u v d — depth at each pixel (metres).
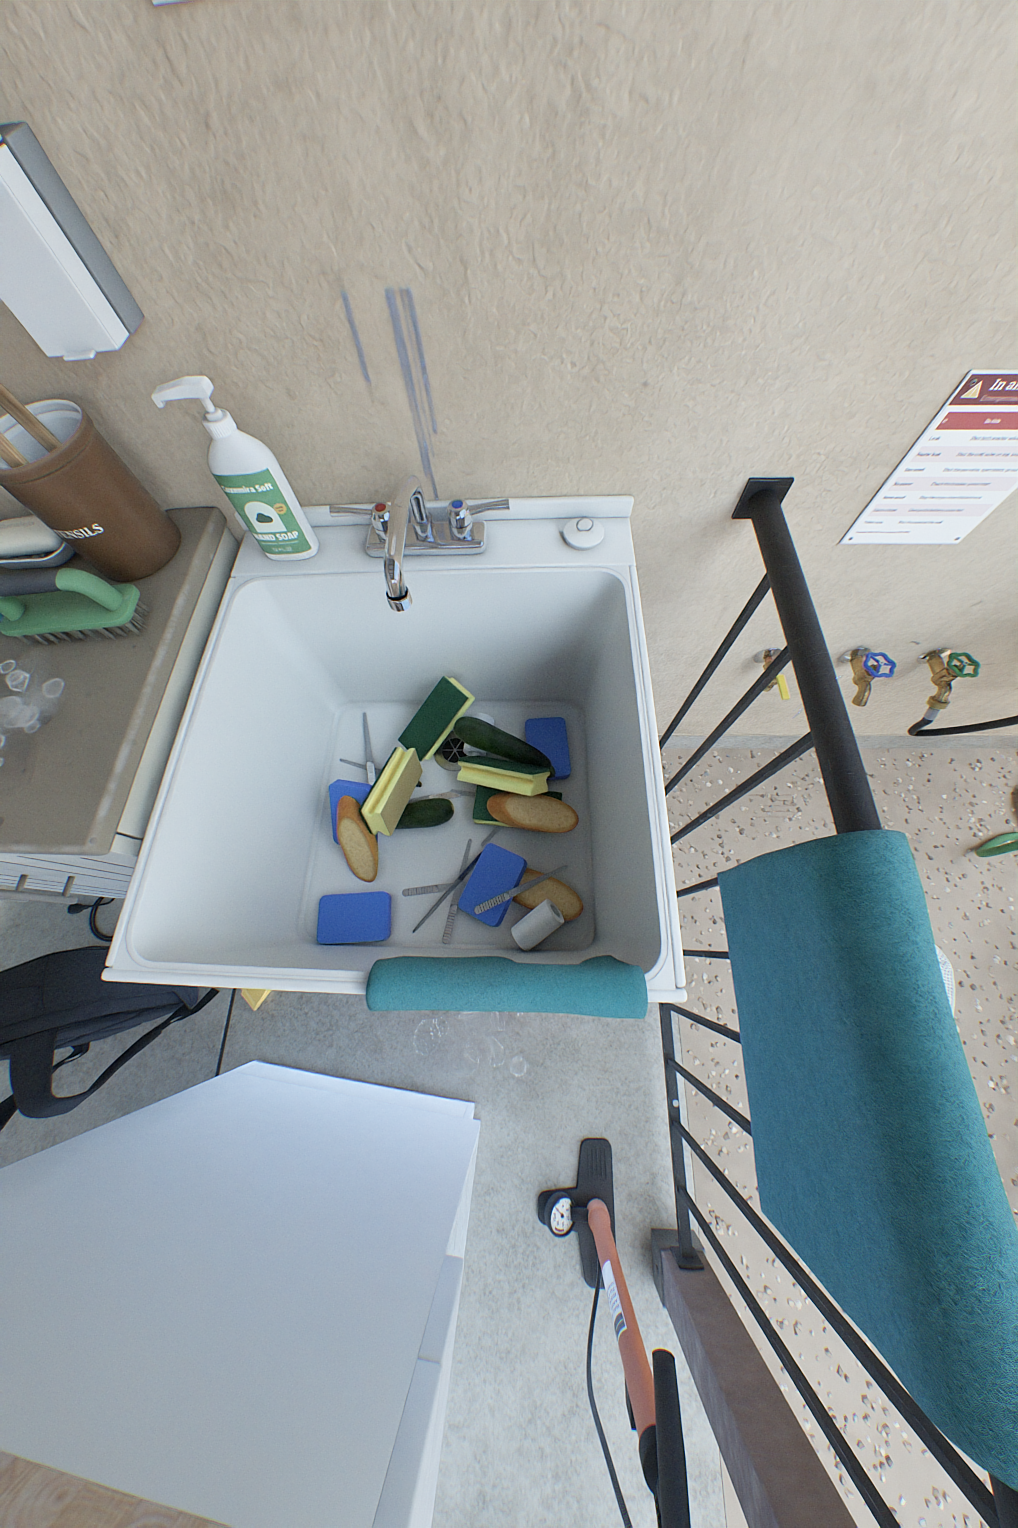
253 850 0.650
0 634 0.564
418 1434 0.341
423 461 0.579
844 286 0.405
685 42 0.291
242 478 0.518
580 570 0.606
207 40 0.292
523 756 0.791
